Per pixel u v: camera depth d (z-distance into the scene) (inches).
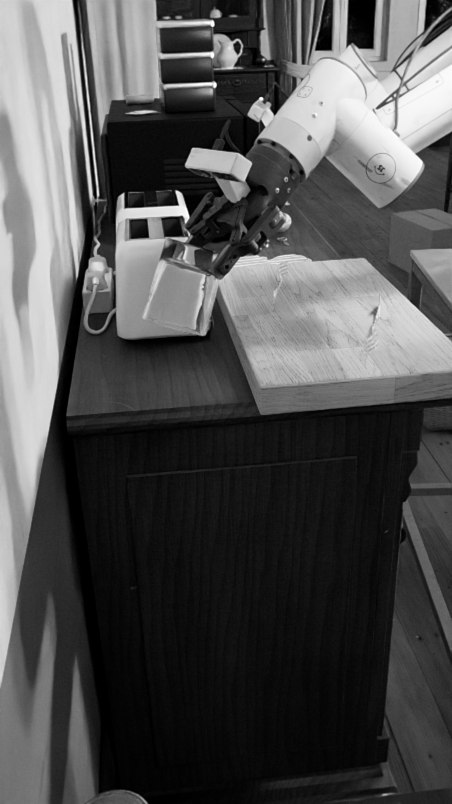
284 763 57.39
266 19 313.00
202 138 66.68
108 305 54.93
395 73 60.56
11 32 37.77
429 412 112.68
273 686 53.41
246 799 57.35
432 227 173.32
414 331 45.63
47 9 55.78
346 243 207.78
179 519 46.26
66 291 53.69
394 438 45.64
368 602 51.19
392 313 48.39
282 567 48.79
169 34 66.49
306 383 39.96
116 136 65.82
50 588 36.36
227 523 46.79
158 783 56.82
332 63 37.54
